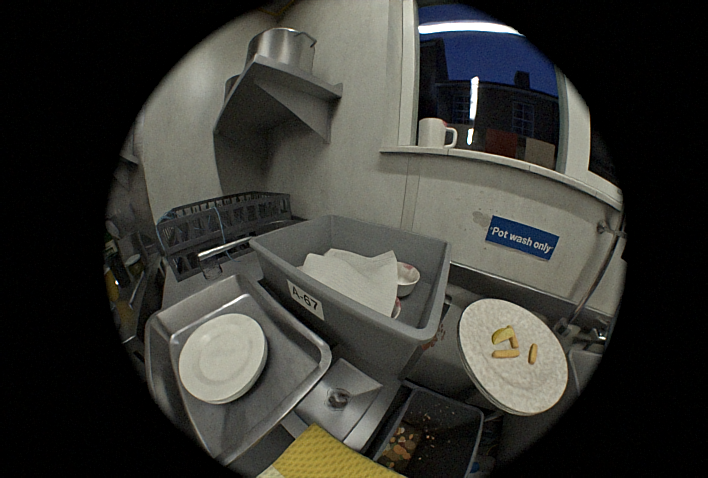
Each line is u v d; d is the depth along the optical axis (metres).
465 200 0.346
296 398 0.115
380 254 0.467
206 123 0.461
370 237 0.465
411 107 0.414
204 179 0.576
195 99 0.342
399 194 0.443
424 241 0.380
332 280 0.268
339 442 0.102
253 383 0.142
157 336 0.117
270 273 0.300
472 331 0.235
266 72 0.218
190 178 0.507
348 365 0.753
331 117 0.468
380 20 0.214
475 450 0.154
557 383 0.090
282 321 0.229
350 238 0.509
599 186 0.147
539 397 0.089
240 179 0.760
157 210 0.392
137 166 0.230
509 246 0.308
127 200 0.227
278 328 0.256
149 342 0.087
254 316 0.271
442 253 0.362
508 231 0.301
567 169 0.210
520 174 0.245
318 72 0.413
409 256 0.417
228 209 0.405
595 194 0.122
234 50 0.324
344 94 0.406
